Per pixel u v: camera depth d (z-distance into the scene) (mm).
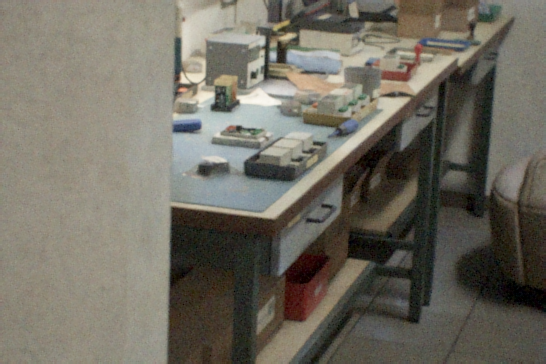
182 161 2995
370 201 5191
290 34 3942
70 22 1385
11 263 1471
